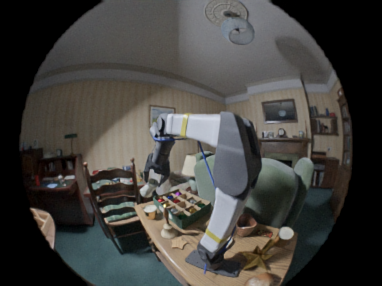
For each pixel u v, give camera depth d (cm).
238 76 206.8
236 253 25.7
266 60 122.2
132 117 173.3
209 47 124.2
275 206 35.5
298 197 32.4
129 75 159.6
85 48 60.5
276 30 43.7
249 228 30.6
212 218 20.5
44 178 50.5
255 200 44.7
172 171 212.5
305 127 134.8
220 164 16.2
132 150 176.3
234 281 12.8
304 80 116.9
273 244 21.0
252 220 37.1
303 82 123.7
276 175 35.3
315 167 113.9
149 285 33.9
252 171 14.1
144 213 52.8
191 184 116.8
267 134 212.6
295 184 28.8
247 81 222.5
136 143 180.4
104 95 137.2
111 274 31.6
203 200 63.3
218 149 16.3
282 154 188.4
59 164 78.8
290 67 107.1
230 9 40.7
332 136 78.4
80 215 79.8
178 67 185.0
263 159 46.4
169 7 45.4
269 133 207.2
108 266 40.0
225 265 20.7
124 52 111.8
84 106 116.7
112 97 146.9
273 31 48.9
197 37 102.8
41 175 46.2
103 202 62.6
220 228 18.7
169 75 208.2
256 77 193.6
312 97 115.1
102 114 139.7
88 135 126.9
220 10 46.3
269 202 38.2
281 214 32.5
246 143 14.2
